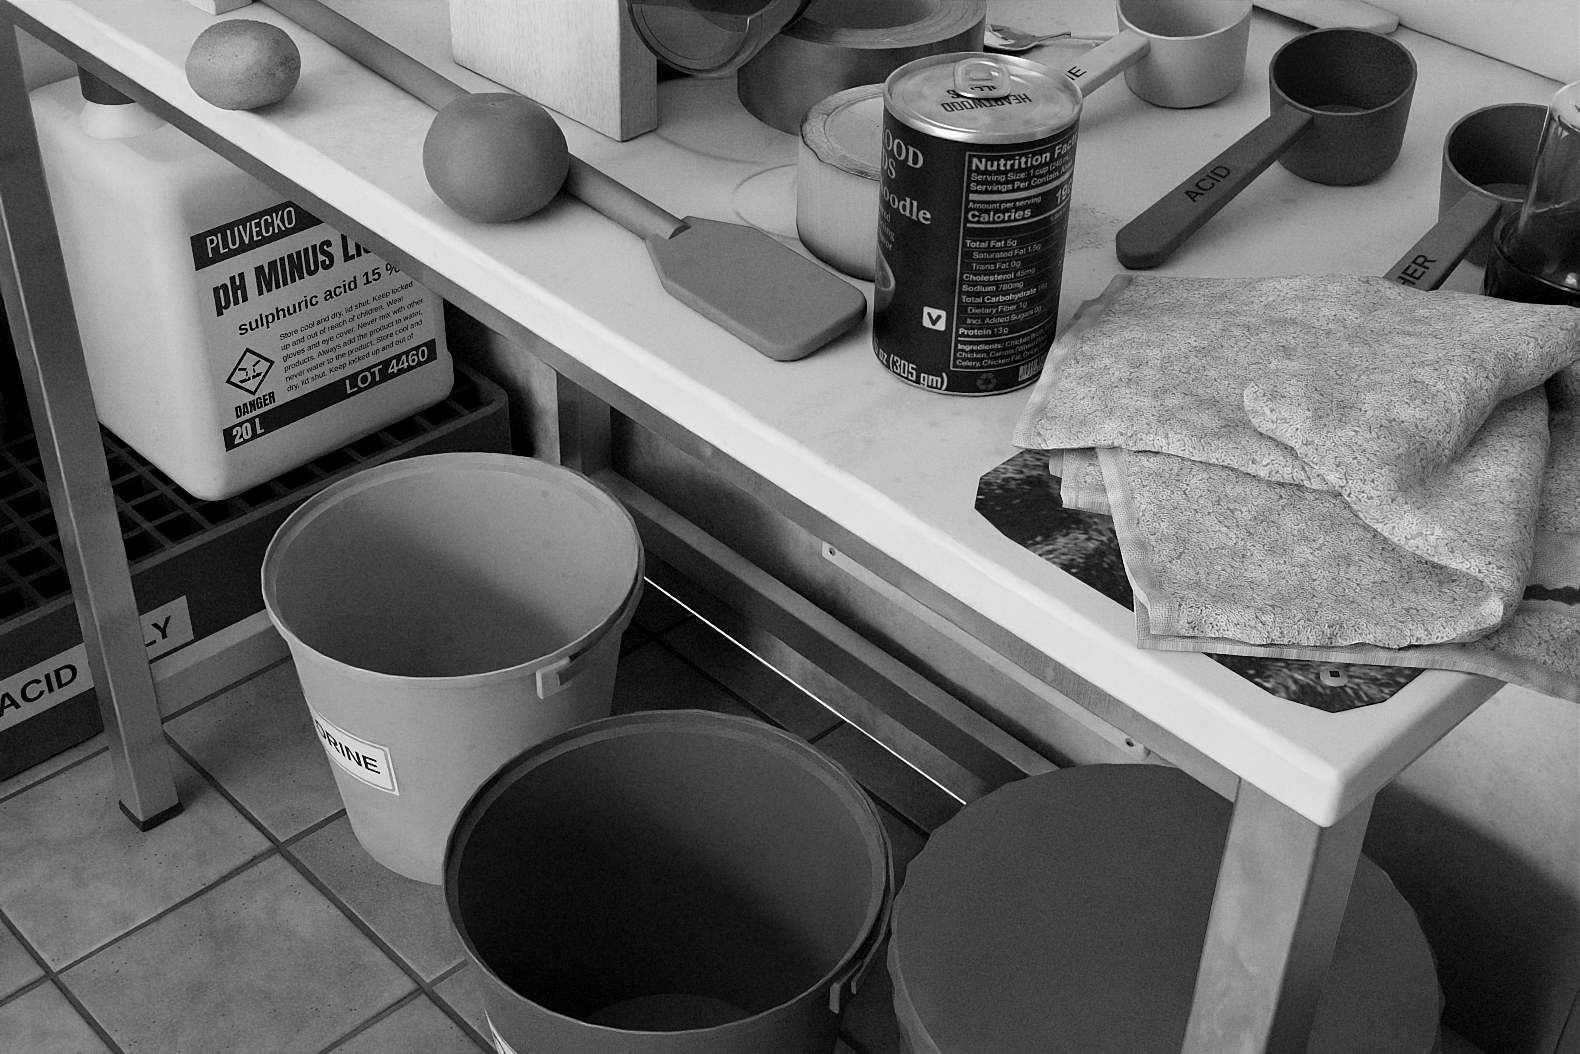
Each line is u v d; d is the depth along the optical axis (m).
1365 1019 1.130
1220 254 0.919
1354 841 0.720
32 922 1.638
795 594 1.777
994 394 0.821
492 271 0.897
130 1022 1.560
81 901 1.658
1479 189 0.883
